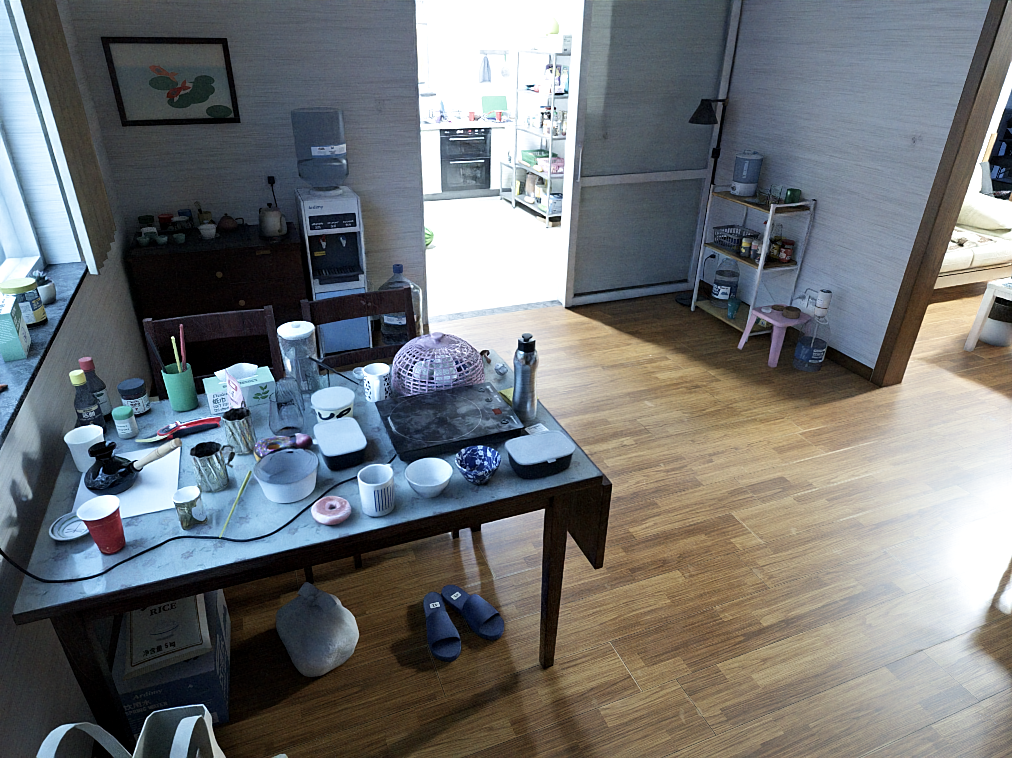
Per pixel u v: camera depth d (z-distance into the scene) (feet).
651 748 5.972
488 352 7.424
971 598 7.622
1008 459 10.142
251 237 11.442
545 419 6.322
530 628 7.149
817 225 12.918
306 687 6.472
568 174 14.324
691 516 8.840
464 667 6.701
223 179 11.710
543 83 20.458
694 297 15.147
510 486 5.388
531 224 21.966
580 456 5.782
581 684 6.546
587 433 10.624
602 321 14.725
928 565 8.087
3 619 4.412
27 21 5.973
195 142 11.296
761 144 13.941
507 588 7.655
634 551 8.230
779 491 9.351
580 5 12.754
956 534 8.597
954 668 6.774
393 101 12.171
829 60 12.069
